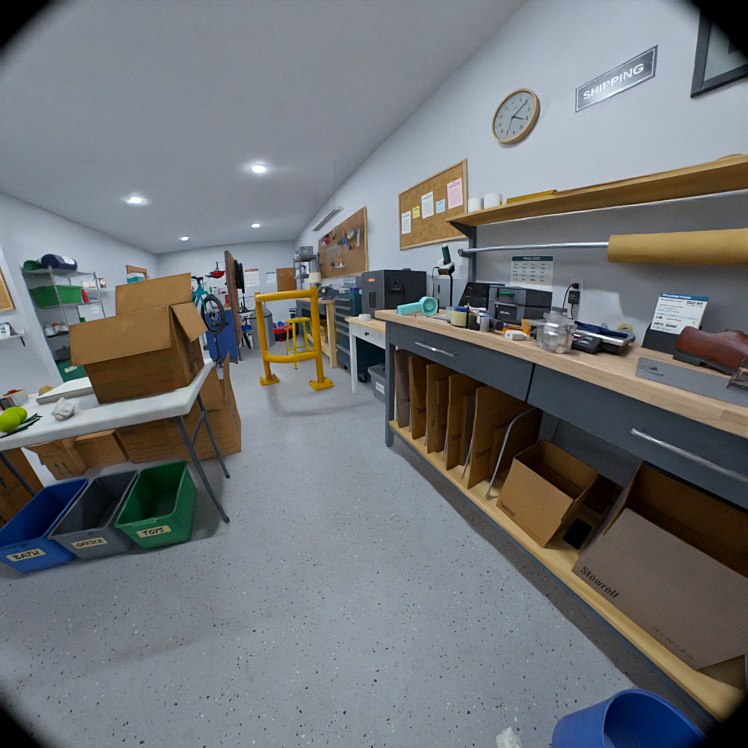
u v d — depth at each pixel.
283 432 1.804
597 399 0.442
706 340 0.374
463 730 0.329
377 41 0.849
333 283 4.230
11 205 1.288
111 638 0.436
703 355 0.384
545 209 0.842
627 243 0.574
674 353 0.465
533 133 0.828
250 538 0.930
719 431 0.231
